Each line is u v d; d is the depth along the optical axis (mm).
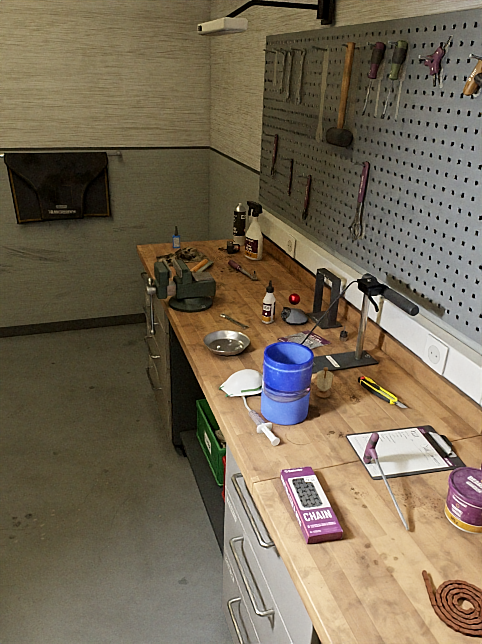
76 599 1882
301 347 1376
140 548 2090
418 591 934
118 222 3568
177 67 3280
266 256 2601
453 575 966
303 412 1361
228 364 1633
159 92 3308
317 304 1977
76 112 3209
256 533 1129
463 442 1321
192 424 2509
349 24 1765
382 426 1370
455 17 1286
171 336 2274
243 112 2841
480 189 1269
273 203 2532
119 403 2985
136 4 3071
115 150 3370
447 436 1341
